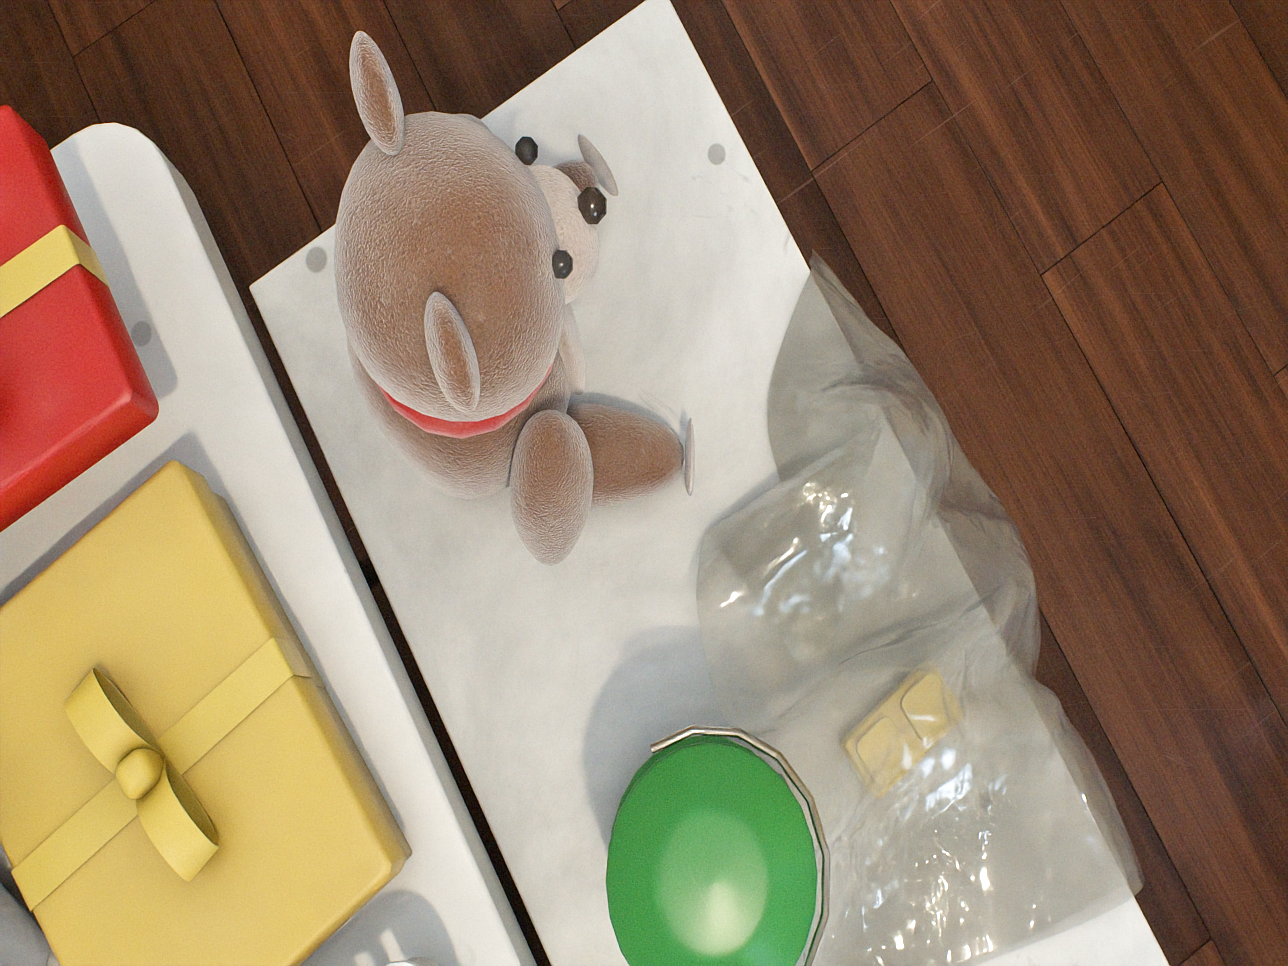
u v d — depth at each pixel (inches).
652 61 27.03
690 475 24.06
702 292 26.24
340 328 26.23
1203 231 55.02
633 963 18.75
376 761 23.33
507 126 26.85
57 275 20.66
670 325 26.14
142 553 21.39
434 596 25.36
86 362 20.48
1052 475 53.48
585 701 25.00
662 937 18.33
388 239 17.35
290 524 24.02
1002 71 56.27
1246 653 52.28
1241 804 51.32
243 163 56.10
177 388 24.46
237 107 56.50
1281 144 55.57
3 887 21.65
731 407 25.86
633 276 26.31
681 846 18.40
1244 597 52.58
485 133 18.57
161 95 56.64
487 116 26.89
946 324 54.54
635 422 24.18
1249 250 54.86
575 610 25.28
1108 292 54.66
